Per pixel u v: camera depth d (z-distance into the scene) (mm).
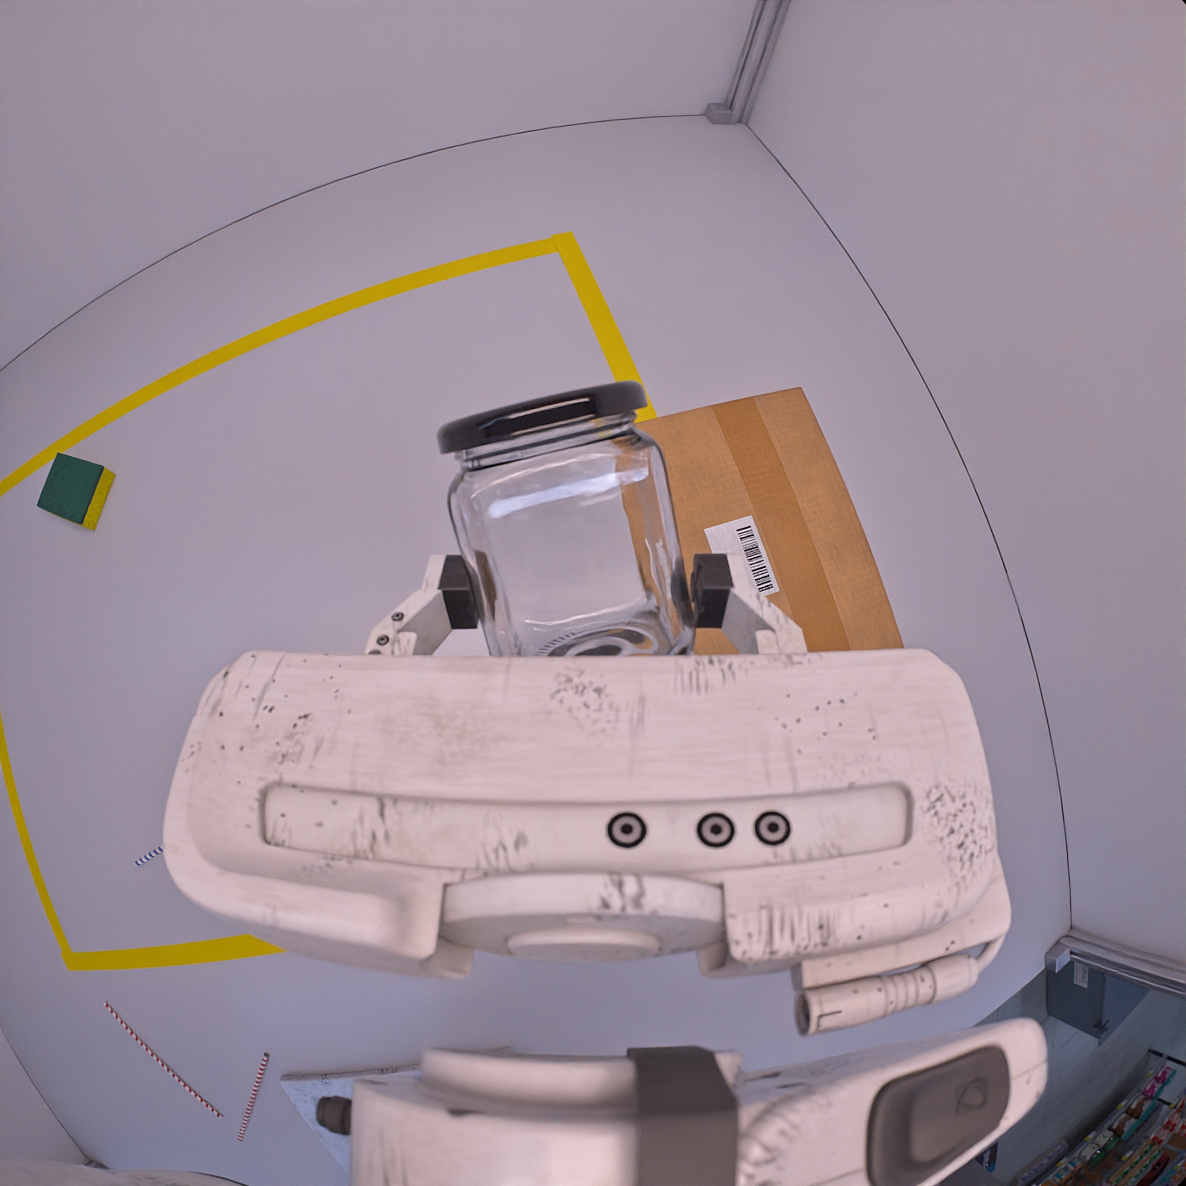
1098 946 417
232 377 535
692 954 467
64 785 440
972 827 102
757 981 464
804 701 129
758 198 628
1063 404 403
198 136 414
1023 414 461
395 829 111
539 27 452
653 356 568
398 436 534
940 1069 57
